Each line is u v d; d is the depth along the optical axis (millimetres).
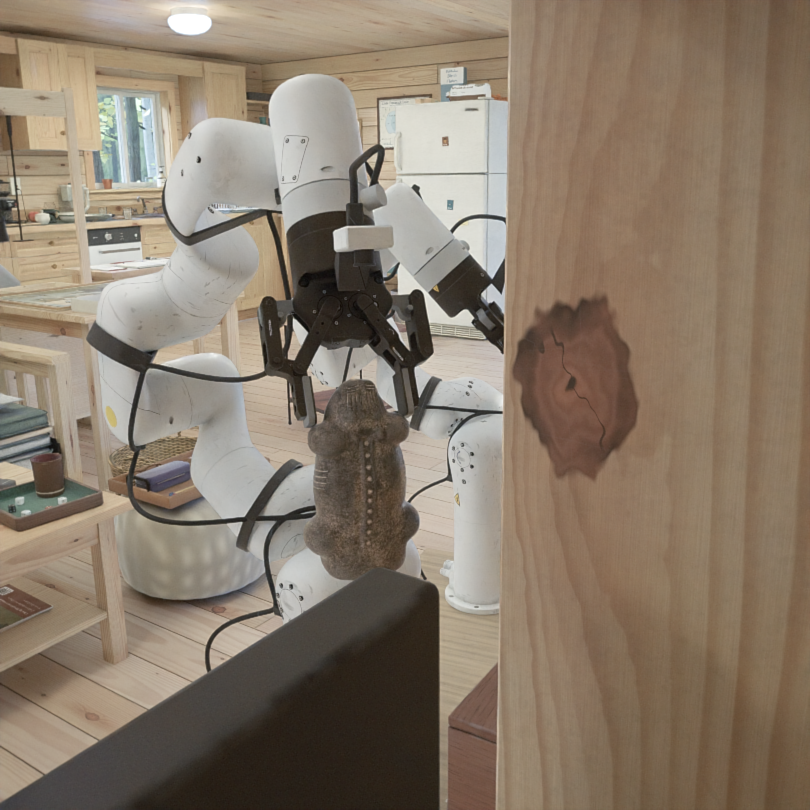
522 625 393
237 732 220
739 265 305
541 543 378
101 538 2078
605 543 360
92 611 2128
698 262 313
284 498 962
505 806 423
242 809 224
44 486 2085
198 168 736
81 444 3967
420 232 1069
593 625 372
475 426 1370
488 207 6030
